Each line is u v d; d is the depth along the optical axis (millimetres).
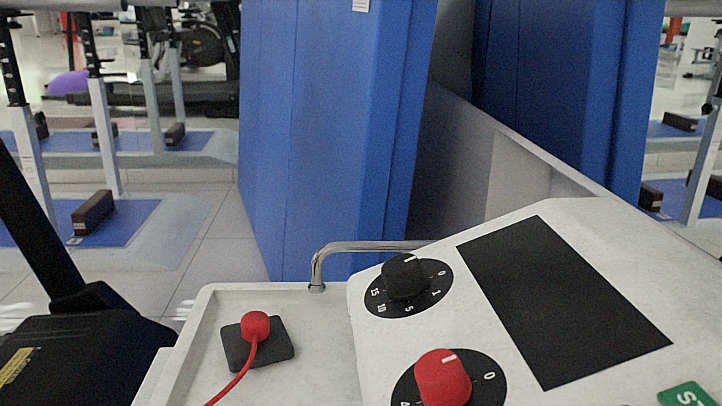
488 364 277
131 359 1207
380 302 363
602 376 246
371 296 373
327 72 1172
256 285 471
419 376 261
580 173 764
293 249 1560
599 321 275
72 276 1343
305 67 1365
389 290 359
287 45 1570
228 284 472
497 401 255
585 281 305
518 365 270
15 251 2056
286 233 1650
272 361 387
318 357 399
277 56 1719
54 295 1355
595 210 381
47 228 1296
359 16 967
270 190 1906
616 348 256
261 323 390
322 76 1211
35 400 1037
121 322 1288
